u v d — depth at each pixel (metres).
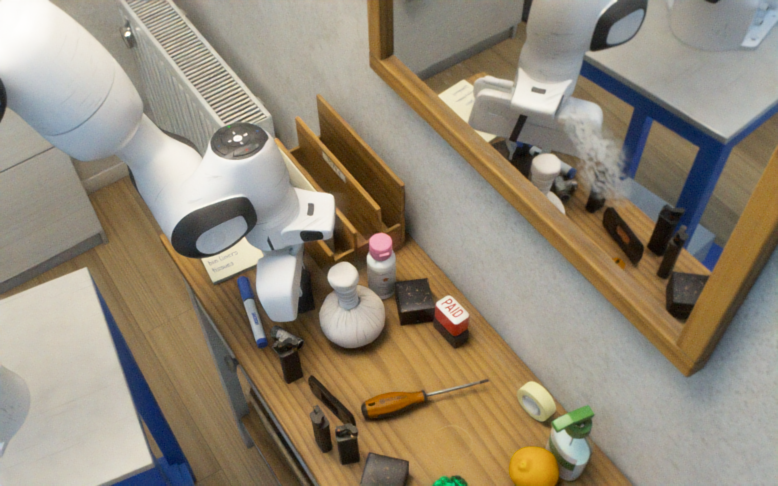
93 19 2.250
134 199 2.639
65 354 1.306
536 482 1.080
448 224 1.250
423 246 1.378
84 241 2.515
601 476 1.131
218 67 1.761
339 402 1.191
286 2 1.387
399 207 1.300
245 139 1.011
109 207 2.634
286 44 1.482
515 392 1.214
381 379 1.253
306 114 1.569
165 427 1.820
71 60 0.788
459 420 1.202
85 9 2.217
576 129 0.835
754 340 0.774
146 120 1.025
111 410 1.241
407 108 1.182
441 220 1.266
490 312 1.270
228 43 1.786
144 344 2.338
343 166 1.324
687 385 0.905
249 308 1.333
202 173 1.019
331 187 1.404
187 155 1.079
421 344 1.277
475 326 1.282
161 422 1.797
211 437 2.157
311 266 1.383
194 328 2.346
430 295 1.275
